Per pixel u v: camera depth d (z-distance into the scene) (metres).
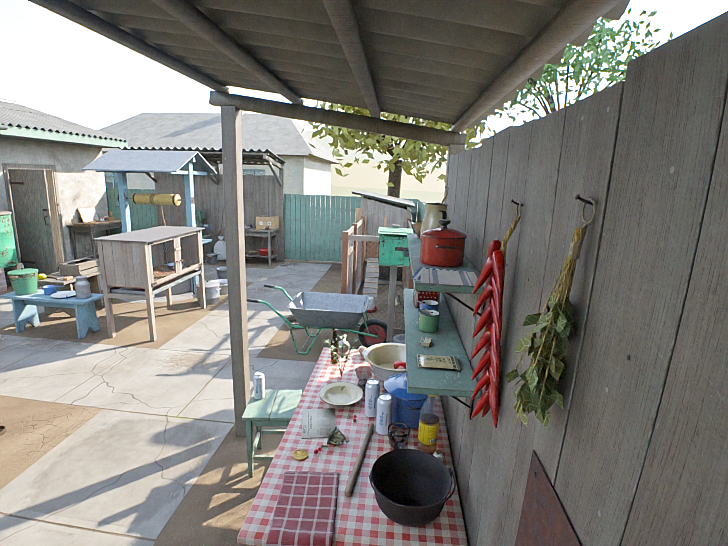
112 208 8.788
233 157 2.269
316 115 2.196
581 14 0.630
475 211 1.368
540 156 0.754
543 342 0.568
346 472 1.412
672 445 0.353
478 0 0.808
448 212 2.099
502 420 0.907
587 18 0.643
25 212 6.370
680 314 0.359
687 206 0.355
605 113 0.511
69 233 7.704
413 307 1.871
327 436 1.606
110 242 3.980
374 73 1.436
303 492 1.301
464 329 1.454
